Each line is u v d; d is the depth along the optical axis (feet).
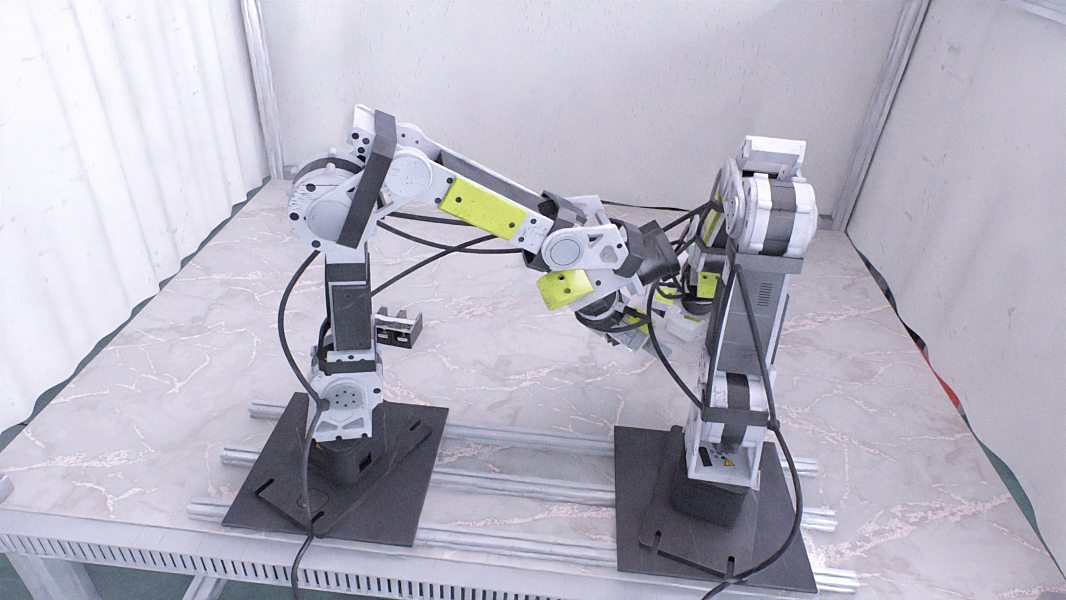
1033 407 3.006
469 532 2.602
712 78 4.634
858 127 4.753
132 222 3.619
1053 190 2.990
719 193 2.554
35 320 3.042
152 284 3.846
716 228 2.737
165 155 3.903
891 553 2.709
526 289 4.154
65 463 2.843
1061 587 2.624
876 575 2.621
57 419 3.046
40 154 2.992
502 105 4.864
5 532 2.568
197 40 4.150
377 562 2.553
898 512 2.883
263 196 4.987
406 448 2.867
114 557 2.620
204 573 2.614
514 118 4.906
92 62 3.255
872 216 4.675
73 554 2.629
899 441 3.241
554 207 2.357
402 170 2.006
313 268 4.212
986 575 2.649
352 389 2.452
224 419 3.105
